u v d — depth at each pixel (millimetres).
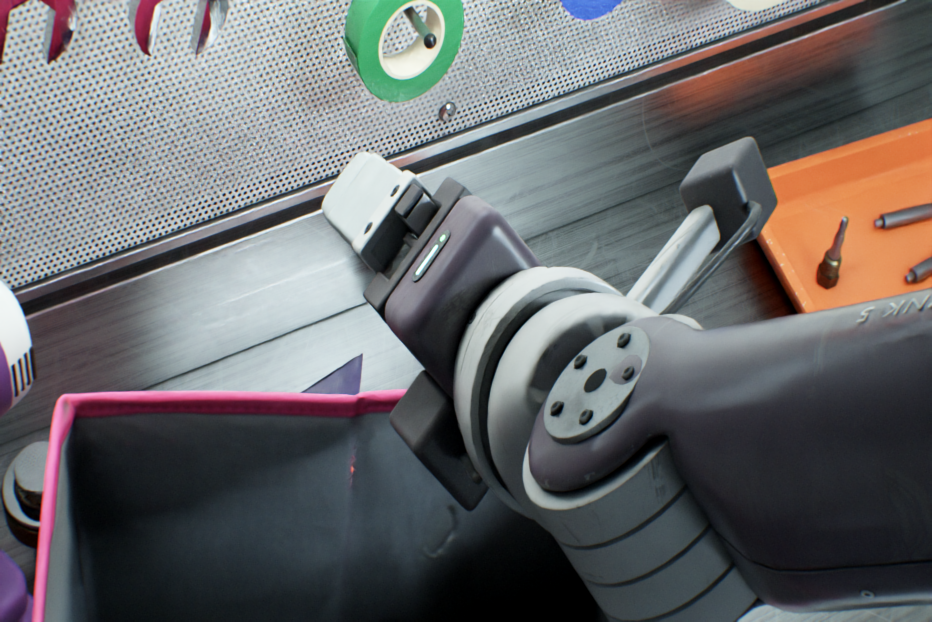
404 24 1018
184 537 794
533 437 485
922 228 1234
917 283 1203
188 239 1011
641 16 1124
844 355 409
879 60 1272
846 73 1261
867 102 1300
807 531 413
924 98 1319
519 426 510
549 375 507
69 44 905
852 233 1224
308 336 1124
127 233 1003
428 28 949
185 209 999
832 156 1228
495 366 547
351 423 753
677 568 460
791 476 413
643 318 489
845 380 405
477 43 1035
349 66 1016
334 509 792
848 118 1297
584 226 1205
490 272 566
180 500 778
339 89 1000
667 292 566
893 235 1227
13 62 869
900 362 394
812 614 1044
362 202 632
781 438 415
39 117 900
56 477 709
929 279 1207
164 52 915
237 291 1071
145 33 836
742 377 431
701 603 465
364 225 616
